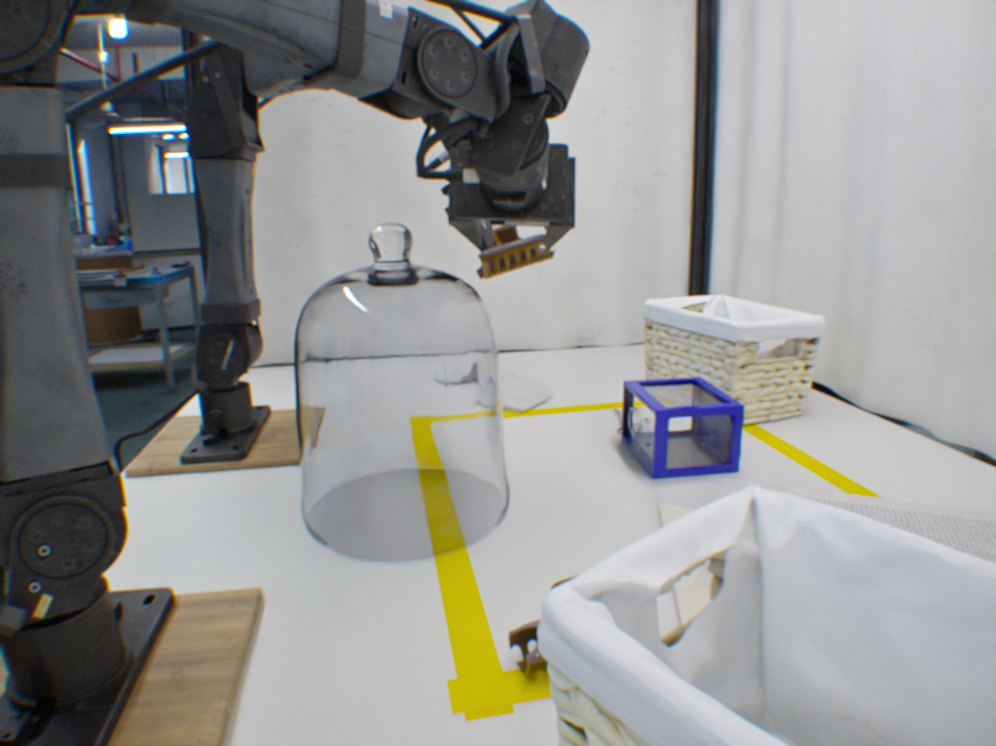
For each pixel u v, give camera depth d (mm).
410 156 1170
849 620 275
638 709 197
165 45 7832
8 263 277
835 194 948
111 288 4036
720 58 1193
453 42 400
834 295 972
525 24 434
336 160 1147
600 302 1310
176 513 603
